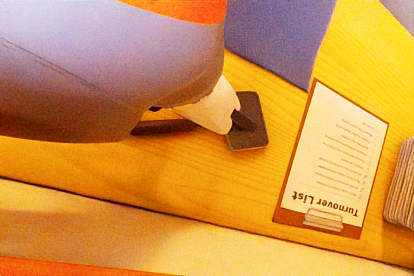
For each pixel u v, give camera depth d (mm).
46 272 57
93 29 92
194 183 438
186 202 433
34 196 287
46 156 338
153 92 129
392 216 666
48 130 100
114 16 94
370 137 650
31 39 85
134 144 389
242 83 470
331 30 569
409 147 695
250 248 370
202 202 447
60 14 85
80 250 184
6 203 235
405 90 717
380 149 673
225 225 472
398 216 647
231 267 254
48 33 87
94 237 219
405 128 728
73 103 100
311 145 556
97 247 199
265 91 495
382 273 527
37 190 319
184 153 426
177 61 125
